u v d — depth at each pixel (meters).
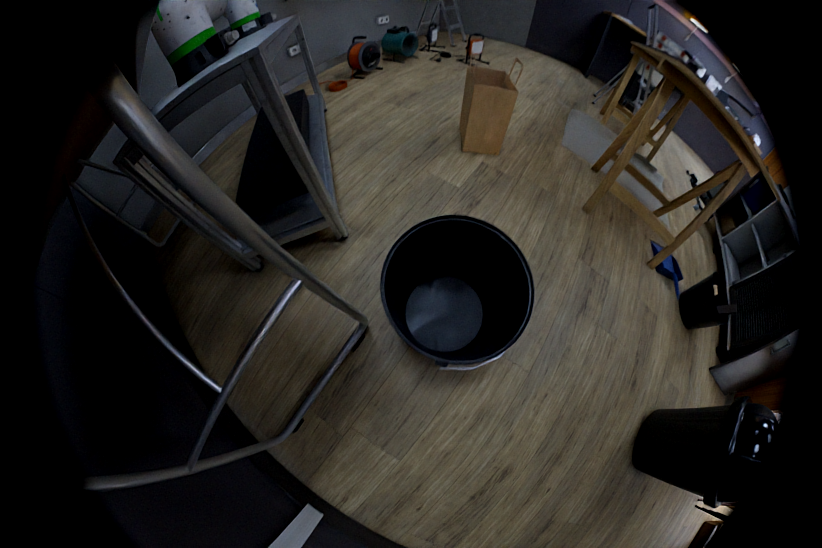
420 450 0.597
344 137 1.026
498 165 0.940
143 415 0.260
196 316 0.735
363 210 0.863
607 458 0.528
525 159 0.960
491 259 0.576
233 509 0.273
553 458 0.560
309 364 0.684
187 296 0.765
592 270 0.771
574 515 0.458
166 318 0.655
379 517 0.512
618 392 0.613
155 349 0.481
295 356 0.692
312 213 0.689
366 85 1.246
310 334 0.716
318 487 0.545
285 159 0.652
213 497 0.259
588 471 0.522
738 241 0.534
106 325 0.288
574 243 0.810
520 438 0.595
